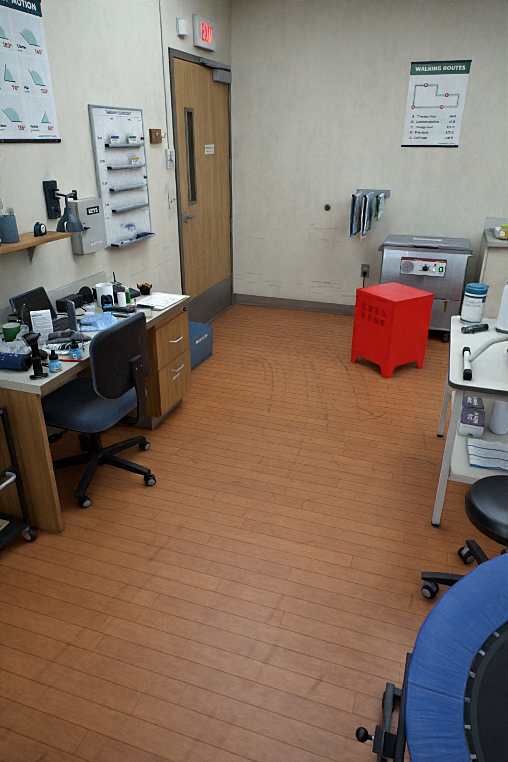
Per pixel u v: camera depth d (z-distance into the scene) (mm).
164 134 3718
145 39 3490
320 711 1674
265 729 1623
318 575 2185
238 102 4914
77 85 2938
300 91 4712
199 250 4698
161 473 2830
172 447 3065
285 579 2163
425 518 2516
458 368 2273
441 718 1221
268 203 5190
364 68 4489
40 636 1915
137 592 2097
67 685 1747
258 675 1782
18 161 2614
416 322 3913
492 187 4532
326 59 4552
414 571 2211
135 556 2275
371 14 4328
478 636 1265
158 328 2978
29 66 2597
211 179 4729
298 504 2602
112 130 3260
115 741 1589
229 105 4847
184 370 3381
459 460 2425
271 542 2358
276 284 5492
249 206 5261
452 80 4325
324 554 2294
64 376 2212
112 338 2287
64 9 2771
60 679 1766
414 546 2344
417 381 3920
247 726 1631
